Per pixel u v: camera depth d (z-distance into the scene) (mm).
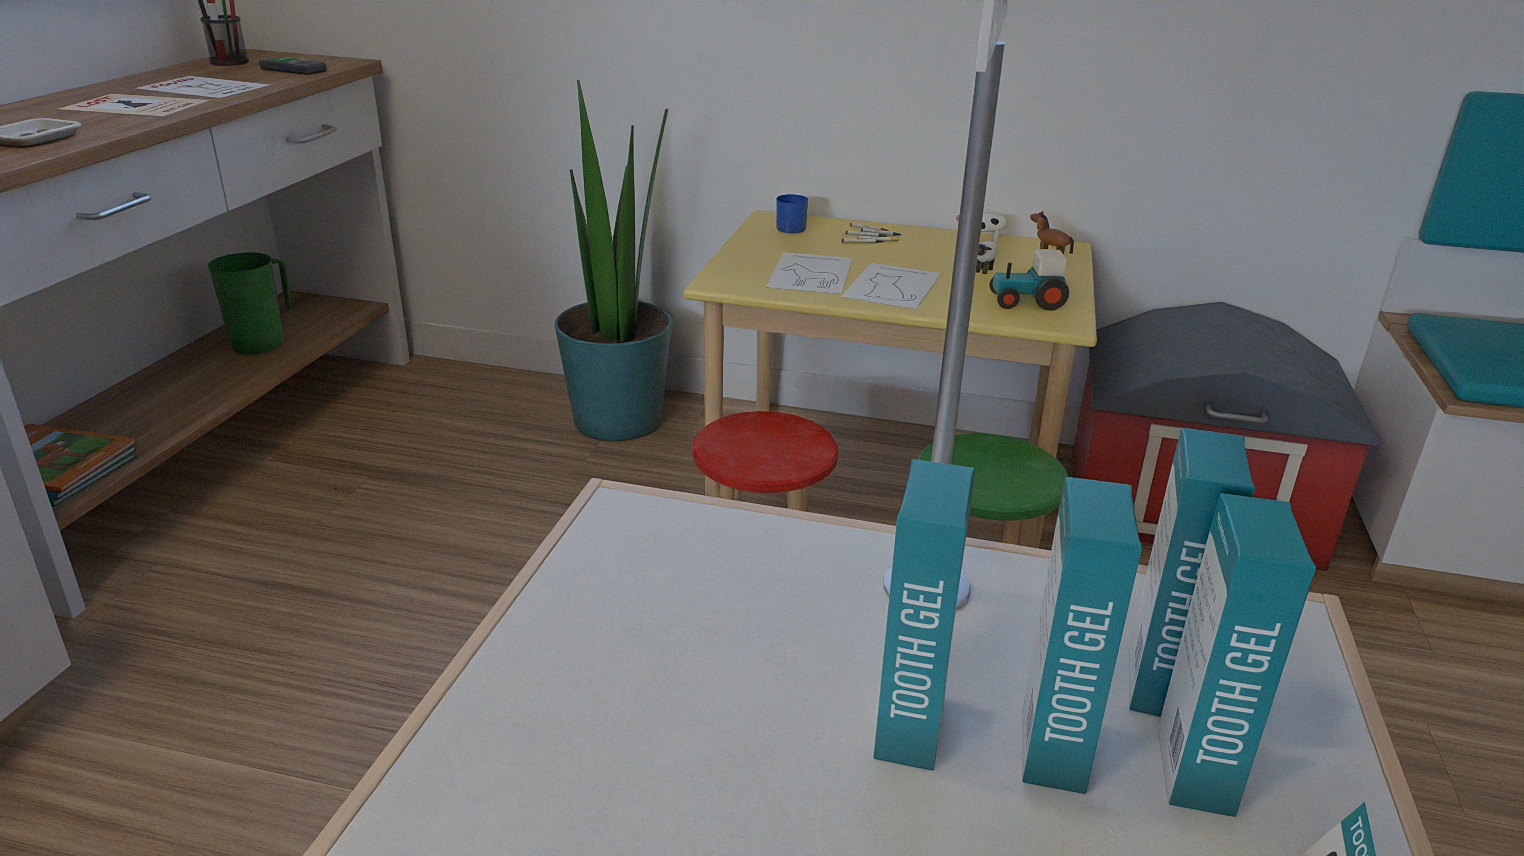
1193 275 2398
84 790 1632
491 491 2394
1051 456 1961
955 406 784
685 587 860
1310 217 2285
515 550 2199
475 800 666
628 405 2553
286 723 1760
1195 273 2395
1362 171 2221
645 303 2676
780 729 725
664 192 2617
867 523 947
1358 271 2310
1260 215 2307
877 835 650
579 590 854
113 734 1733
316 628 1970
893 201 2488
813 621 827
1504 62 2078
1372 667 1949
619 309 2497
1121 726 736
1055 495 1843
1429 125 2155
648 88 2510
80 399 2329
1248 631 606
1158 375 2121
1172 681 708
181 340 2587
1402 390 2134
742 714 737
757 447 1964
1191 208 2334
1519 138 2076
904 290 2108
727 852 636
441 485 2412
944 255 2299
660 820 656
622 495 979
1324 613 852
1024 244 2375
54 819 1585
